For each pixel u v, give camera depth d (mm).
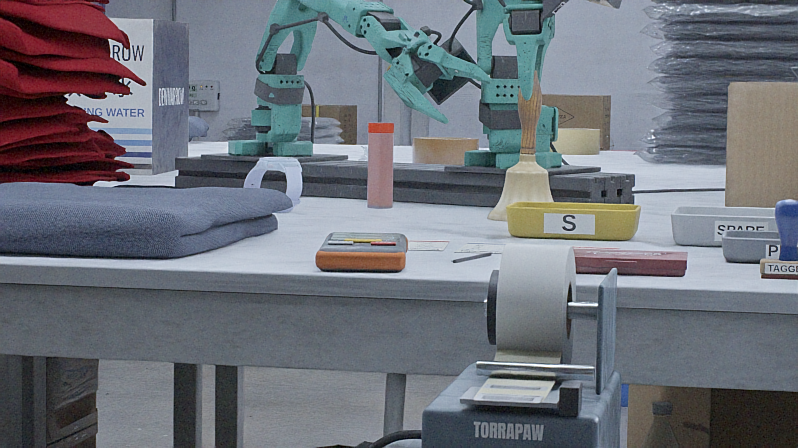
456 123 10450
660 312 1425
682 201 2344
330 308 1475
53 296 1519
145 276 1484
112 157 2431
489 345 1453
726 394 3828
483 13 2154
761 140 1971
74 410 3838
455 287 1436
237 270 1471
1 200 1615
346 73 10549
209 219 1606
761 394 3851
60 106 2240
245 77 10664
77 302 1516
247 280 1468
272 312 1485
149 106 2710
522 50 1982
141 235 1534
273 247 1662
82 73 2266
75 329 1518
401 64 2121
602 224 1770
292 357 1484
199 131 3845
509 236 1810
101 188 1798
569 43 10294
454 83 2212
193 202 1636
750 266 1562
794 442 3884
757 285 1421
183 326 1500
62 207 1564
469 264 1543
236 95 10682
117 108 2716
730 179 1981
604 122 9679
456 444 1164
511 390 1179
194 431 3965
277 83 2328
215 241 1614
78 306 1516
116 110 2717
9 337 1529
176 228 1537
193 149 3591
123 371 6536
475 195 2195
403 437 1393
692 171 3069
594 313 1271
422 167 2281
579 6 10268
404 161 3250
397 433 1394
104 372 6508
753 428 3853
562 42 10301
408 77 2114
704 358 1422
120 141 2720
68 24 2226
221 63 10685
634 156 3587
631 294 1411
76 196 1678
